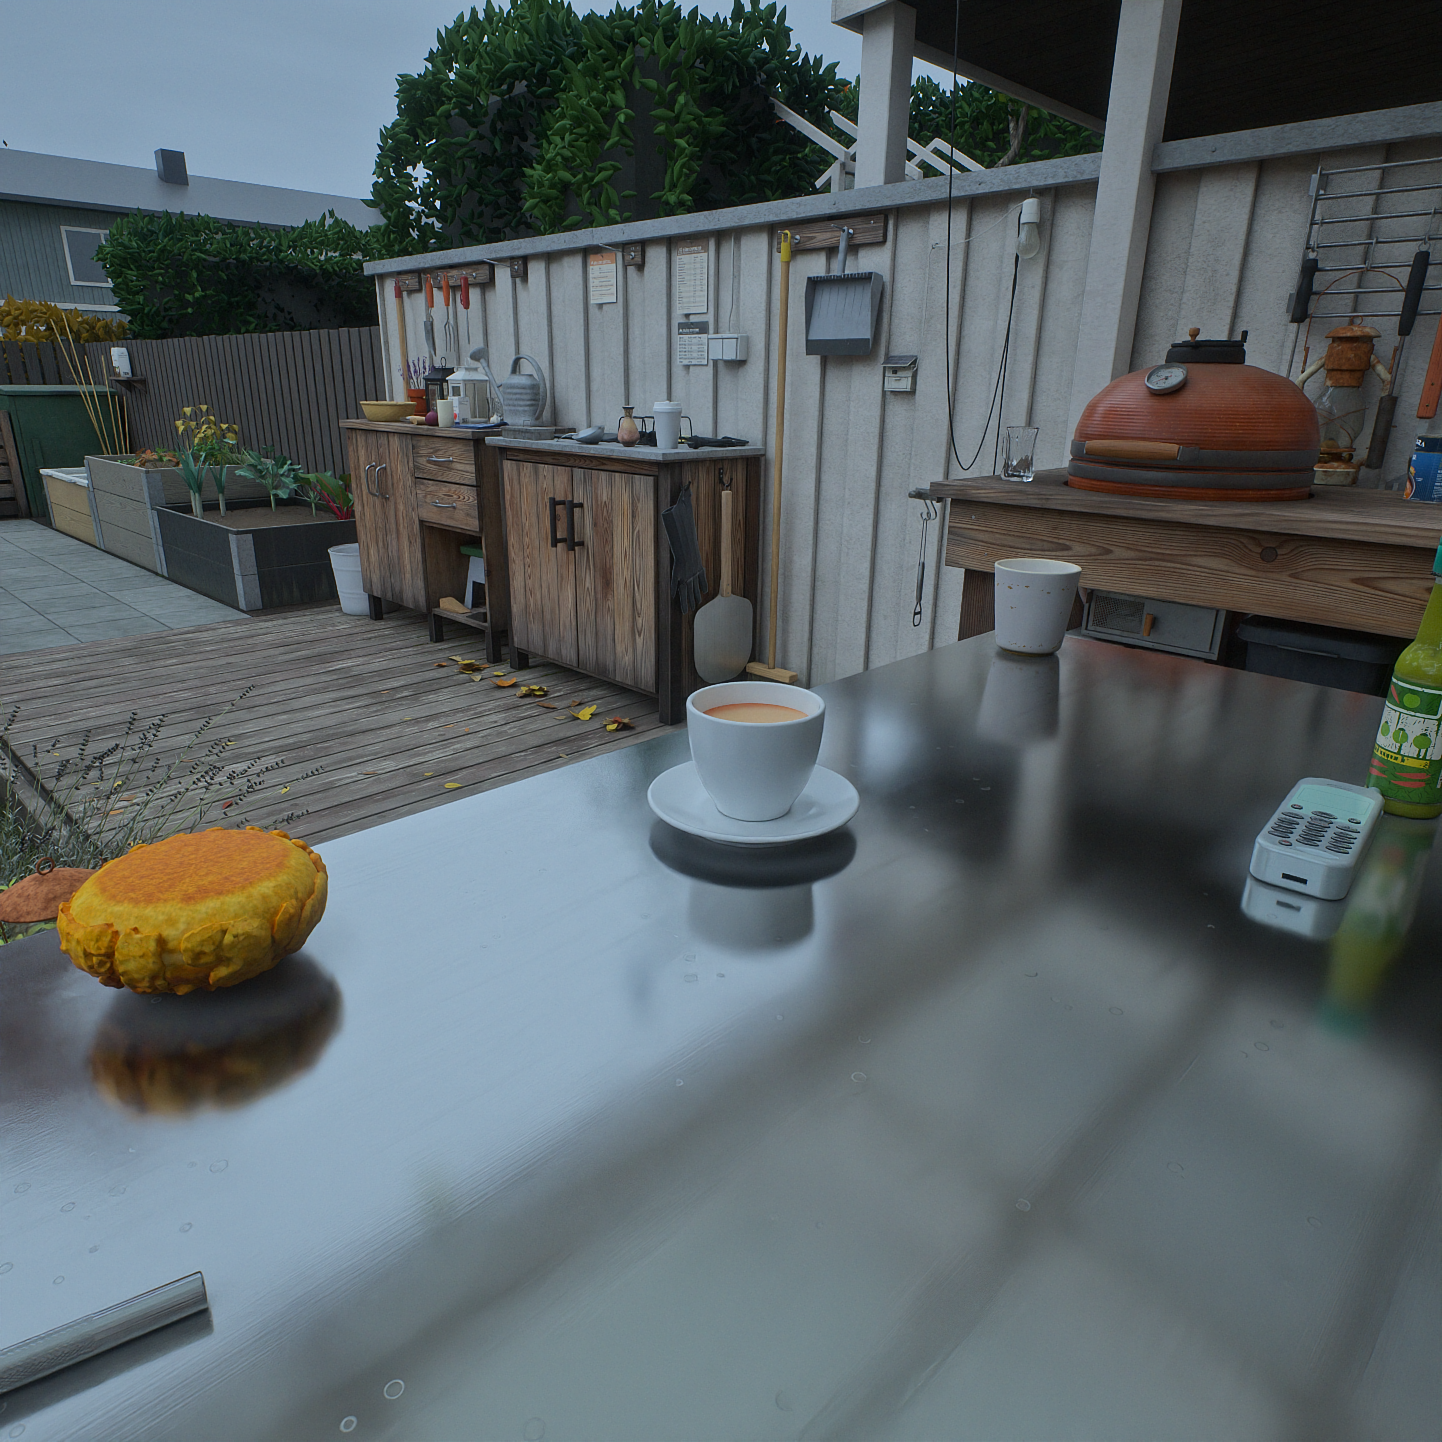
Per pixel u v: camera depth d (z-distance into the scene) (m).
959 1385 0.264
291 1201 0.319
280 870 0.426
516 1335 0.276
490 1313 0.282
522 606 3.661
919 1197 0.324
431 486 3.883
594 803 0.622
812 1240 0.308
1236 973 0.451
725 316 3.262
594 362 3.779
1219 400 1.671
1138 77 2.128
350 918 0.486
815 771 0.639
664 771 0.674
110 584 5.264
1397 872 0.547
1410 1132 0.356
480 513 3.697
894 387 2.833
